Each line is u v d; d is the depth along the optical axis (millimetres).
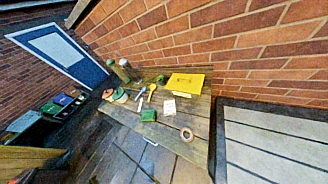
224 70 532
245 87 564
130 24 539
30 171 978
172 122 429
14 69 1840
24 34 1907
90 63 3036
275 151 377
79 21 704
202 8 353
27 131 2043
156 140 396
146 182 877
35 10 2000
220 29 381
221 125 519
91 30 736
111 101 753
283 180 324
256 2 287
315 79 385
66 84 2553
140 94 683
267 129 437
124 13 499
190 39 466
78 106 2552
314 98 451
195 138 348
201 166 287
